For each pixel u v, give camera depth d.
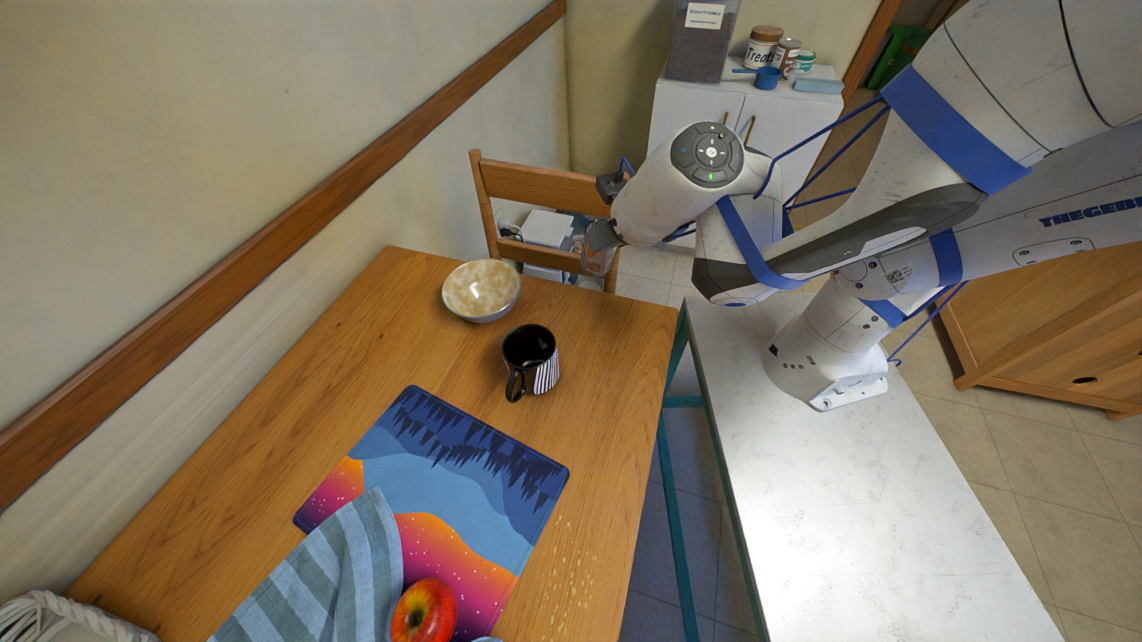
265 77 0.541
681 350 0.954
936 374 1.454
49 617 0.425
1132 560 1.078
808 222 2.031
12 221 0.362
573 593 0.451
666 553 1.095
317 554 0.476
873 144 2.540
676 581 1.054
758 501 0.569
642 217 0.436
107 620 0.392
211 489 0.526
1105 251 1.034
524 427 0.579
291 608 0.443
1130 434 1.304
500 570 0.464
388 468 0.541
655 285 1.751
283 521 0.501
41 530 0.428
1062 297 1.119
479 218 1.222
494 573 0.463
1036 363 1.222
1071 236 0.311
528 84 1.342
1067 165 0.299
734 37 1.404
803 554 0.526
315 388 0.622
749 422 0.645
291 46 0.565
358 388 0.622
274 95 0.558
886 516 0.555
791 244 0.334
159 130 0.447
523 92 1.319
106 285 0.434
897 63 2.754
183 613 0.442
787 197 1.458
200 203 0.501
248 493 0.523
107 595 0.453
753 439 0.627
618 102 1.710
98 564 0.472
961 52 0.219
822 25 1.307
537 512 0.504
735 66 1.381
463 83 0.959
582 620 0.436
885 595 0.497
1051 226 0.314
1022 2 0.196
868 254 0.310
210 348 0.552
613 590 0.453
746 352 0.733
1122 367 1.151
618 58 1.571
